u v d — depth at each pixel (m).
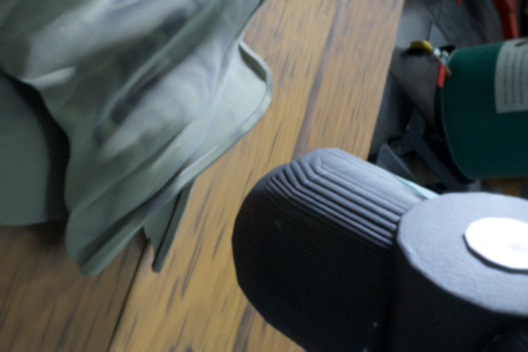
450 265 0.065
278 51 0.239
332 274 0.075
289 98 0.242
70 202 0.153
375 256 0.073
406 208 0.076
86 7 0.157
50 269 0.167
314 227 0.078
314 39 0.256
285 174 0.085
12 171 0.151
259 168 0.228
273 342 0.228
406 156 2.009
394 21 0.302
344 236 0.076
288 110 0.241
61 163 0.159
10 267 0.159
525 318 0.059
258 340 0.223
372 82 0.284
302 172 0.084
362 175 0.083
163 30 0.154
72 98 0.150
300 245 0.078
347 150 0.267
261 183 0.088
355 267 0.073
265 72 0.201
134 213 0.165
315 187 0.081
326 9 0.263
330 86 0.261
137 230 0.170
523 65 1.688
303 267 0.077
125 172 0.158
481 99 1.746
